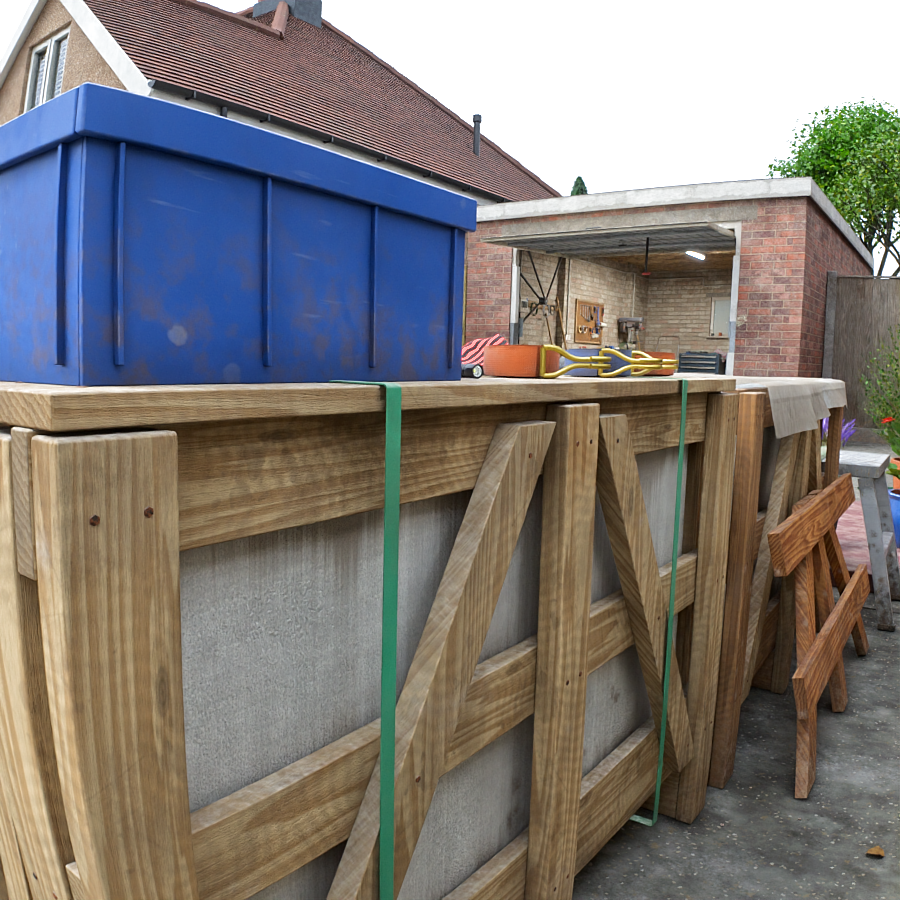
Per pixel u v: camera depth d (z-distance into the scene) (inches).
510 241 336.08
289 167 20.89
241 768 21.79
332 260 23.02
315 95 369.79
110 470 15.48
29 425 15.23
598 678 41.27
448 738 26.50
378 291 24.87
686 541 51.42
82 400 15.10
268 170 20.30
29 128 17.22
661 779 48.85
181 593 19.70
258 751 22.27
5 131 18.02
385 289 25.15
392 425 22.28
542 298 377.34
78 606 15.14
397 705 25.60
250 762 22.05
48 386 16.88
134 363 17.92
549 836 33.50
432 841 29.94
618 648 40.48
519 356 34.88
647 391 38.07
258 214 20.56
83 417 15.15
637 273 535.04
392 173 24.45
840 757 59.43
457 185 401.98
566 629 32.71
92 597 15.38
